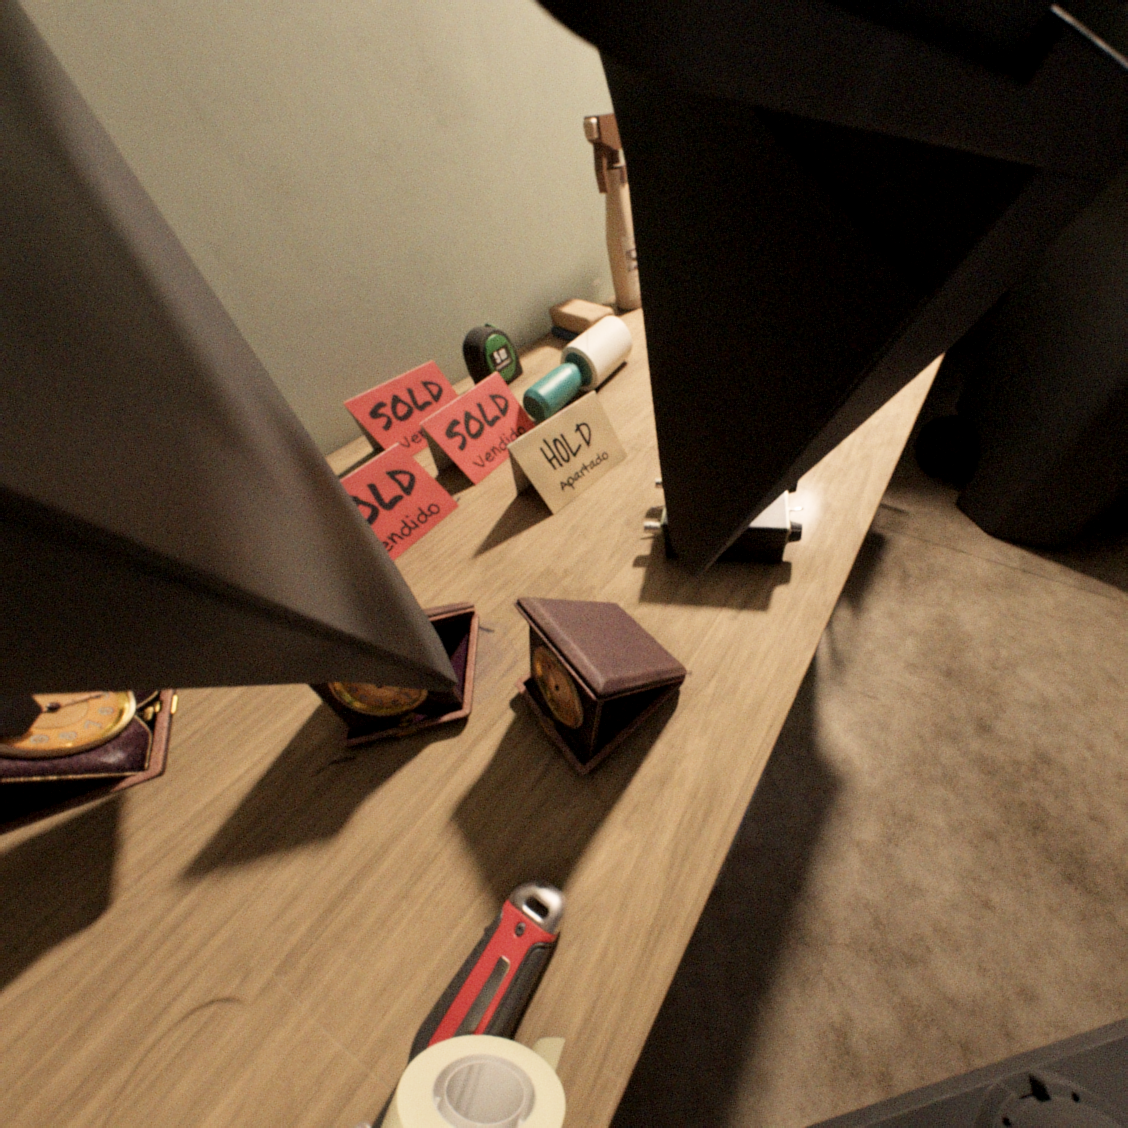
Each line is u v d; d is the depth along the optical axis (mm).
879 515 1577
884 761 1027
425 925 187
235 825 220
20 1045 171
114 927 195
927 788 982
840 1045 736
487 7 424
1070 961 781
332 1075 160
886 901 856
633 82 57
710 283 59
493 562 330
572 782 221
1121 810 926
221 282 344
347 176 384
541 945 166
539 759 230
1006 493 1348
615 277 640
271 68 324
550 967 175
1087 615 1242
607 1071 155
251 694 270
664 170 58
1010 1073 141
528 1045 161
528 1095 132
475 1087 133
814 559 308
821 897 868
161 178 301
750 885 890
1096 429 1066
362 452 453
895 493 1650
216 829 219
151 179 298
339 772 233
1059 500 1250
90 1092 161
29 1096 162
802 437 56
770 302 52
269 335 381
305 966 181
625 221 586
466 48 423
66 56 256
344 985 176
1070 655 1166
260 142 333
